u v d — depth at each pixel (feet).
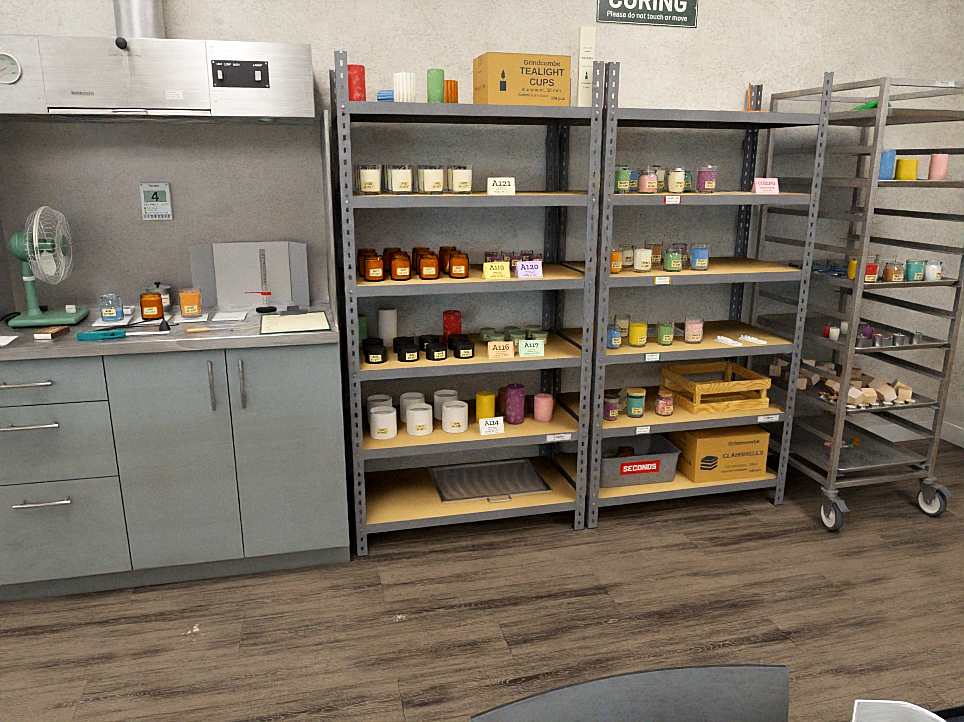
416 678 6.718
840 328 10.159
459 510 9.112
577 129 9.829
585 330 8.782
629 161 10.124
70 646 7.116
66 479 7.458
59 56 6.816
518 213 9.928
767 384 9.917
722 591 8.115
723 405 9.814
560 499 9.423
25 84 6.806
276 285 9.260
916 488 10.727
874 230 11.399
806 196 9.060
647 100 9.963
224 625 7.476
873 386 10.095
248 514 8.032
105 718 6.185
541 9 9.313
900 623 7.527
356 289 7.991
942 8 10.702
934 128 11.195
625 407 10.020
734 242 10.847
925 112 8.425
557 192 9.097
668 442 10.164
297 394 7.823
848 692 6.531
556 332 10.305
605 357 8.941
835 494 9.434
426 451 8.687
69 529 7.595
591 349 8.866
